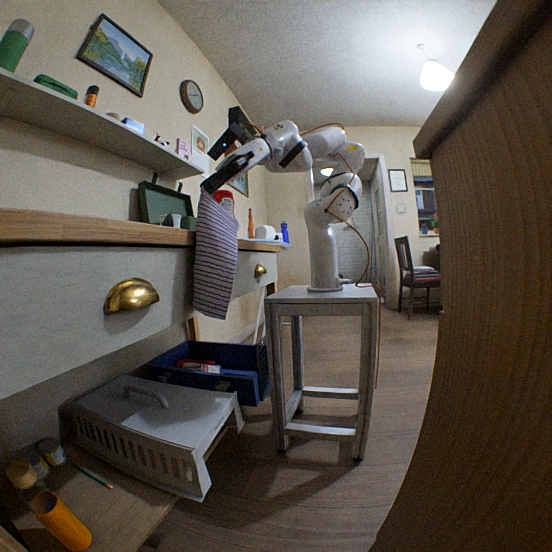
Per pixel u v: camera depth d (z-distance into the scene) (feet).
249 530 1.321
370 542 1.015
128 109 2.646
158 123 3.395
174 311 1.253
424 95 5.990
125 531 0.727
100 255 0.785
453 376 0.626
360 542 1.044
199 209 1.407
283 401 2.421
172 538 1.088
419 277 7.617
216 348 3.742
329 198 2.257
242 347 3.633
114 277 0.855
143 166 3.189
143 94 2.874
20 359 0.410
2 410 0.912
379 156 8.975
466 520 0.250
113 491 1.086
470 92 0.320
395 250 9.272
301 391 3.247
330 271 2.479
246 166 1.466
